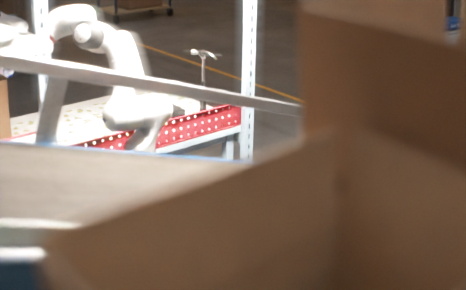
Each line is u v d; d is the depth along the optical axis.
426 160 0.504
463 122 0.493
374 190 0.552
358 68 0.571
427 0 0.776
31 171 1.319
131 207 0.427
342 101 0.602
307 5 0.599
